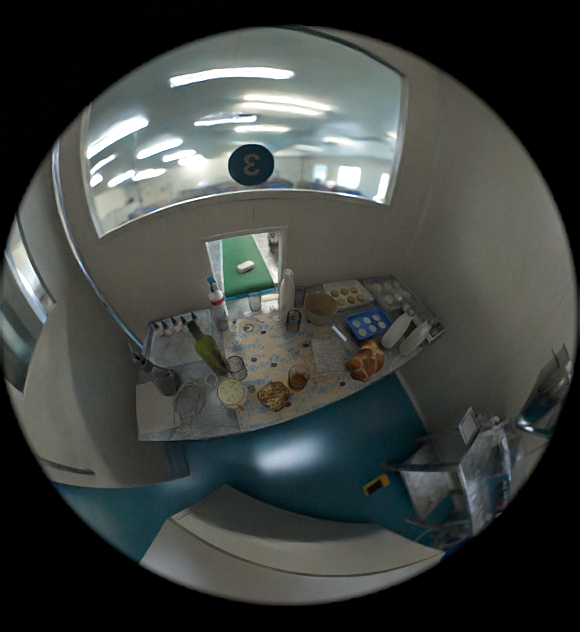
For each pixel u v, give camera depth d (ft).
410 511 1.400
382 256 3.398
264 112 4.754
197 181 25.883
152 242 1.657
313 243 2.643
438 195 2.021
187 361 2.060
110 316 1.911
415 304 2.806
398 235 3.035
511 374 1.011
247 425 1.607
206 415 1.624
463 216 1.685
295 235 2.432
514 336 1.040
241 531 0.825
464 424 1.315
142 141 3.667
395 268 3.906
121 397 1.656
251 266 3.463
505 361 1.221
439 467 1.180
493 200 0.830
